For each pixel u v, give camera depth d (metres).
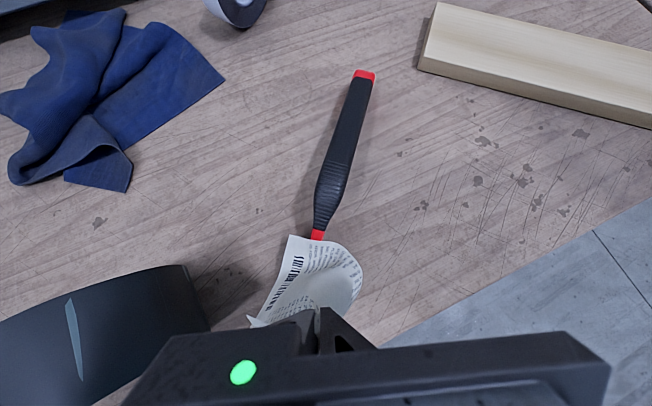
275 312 0.125
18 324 0.098
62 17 0.266
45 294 0.190
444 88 0.245
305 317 0.083
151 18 0.266
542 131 0.233
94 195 0.212
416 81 0.247
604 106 0.225
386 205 0.212
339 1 0.276
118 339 0.108
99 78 0.228
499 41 0.238
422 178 0.219
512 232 0.206
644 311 1.006
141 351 0.111
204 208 0.210
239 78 0.246
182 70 0.246
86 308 0.107
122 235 0.203
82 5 0.271
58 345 0.098
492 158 0.225
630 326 0.990
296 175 0.219
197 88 0.241
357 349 0.074
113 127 0.228
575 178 0.220
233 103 0.238
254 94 0.241
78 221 0.206
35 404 0.091
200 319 0.147
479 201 0.213
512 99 0.242
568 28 0.268
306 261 0.164
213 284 0.193
